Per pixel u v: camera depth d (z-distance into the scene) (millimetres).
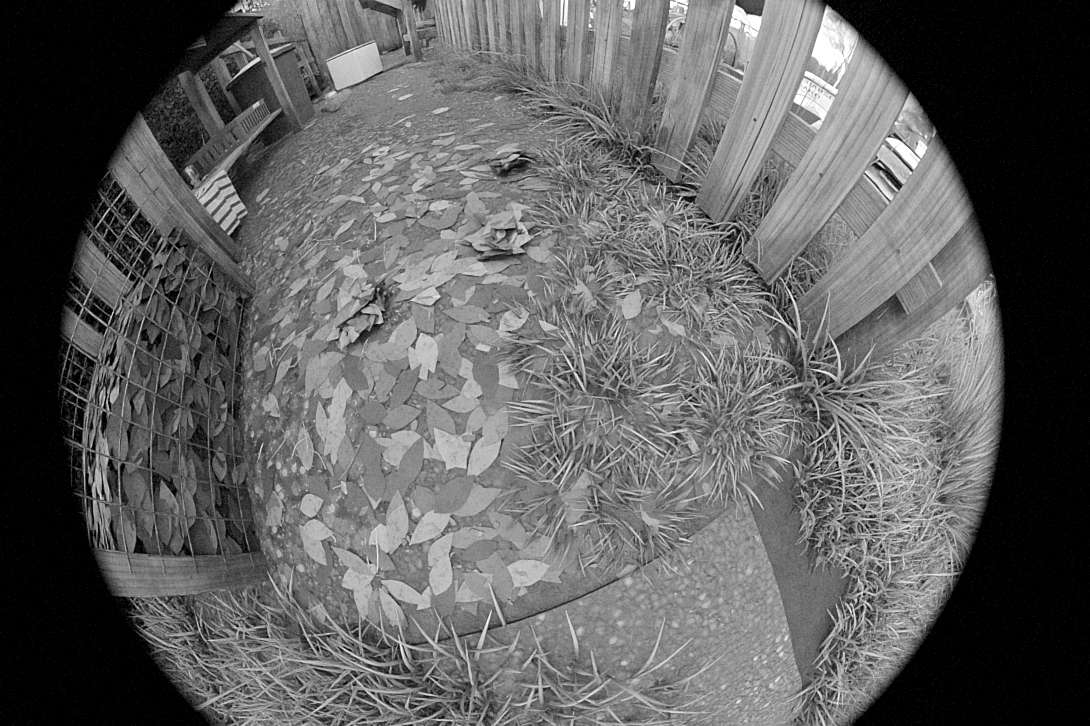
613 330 351
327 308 384
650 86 331
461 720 161
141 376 131
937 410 226
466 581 255
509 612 244
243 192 652
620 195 431
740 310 360
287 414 325
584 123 504
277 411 323
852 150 115
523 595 251
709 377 330
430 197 469
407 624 232
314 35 1356
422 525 277
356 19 1476
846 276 207
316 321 379
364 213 464
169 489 145
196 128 434
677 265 370
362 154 587
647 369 316
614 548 264
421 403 329
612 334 355
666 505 277
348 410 327
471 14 606
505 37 568
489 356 345
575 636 206
